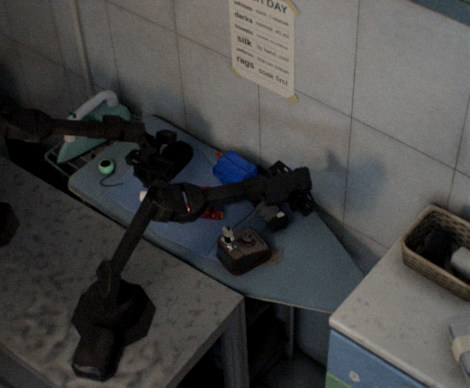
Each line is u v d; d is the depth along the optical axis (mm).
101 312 1988
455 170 1915
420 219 1886
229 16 2128
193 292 2122
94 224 2296
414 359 1714
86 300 2014
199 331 2039
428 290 1837
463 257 1824
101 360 1925
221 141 2507
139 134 2144
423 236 1931
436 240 1861
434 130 1885
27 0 2783
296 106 2170
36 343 2027
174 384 1979
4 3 2910
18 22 2923
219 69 2296
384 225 2222
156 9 2320
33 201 2366
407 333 1760
